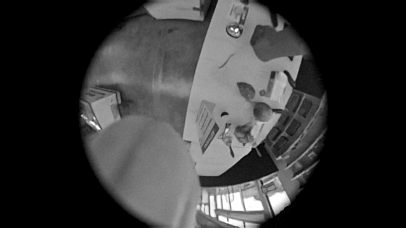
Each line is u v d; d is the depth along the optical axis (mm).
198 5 297
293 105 995
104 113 751
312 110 627
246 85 286
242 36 217
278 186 796
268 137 1622
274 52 161
